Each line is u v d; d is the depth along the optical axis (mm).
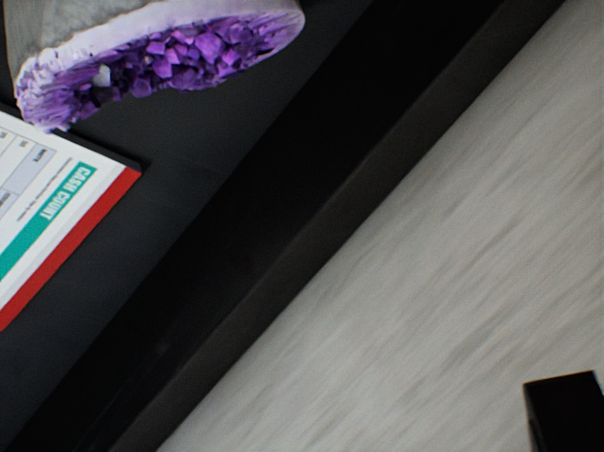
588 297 414
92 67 400
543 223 438
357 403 486
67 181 526
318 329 516
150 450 576
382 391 477
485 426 432
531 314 431
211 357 542
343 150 497
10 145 505
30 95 415
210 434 553
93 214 542
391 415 469
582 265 420
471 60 464
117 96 461
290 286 524
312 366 512
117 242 566
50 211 535
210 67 468
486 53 464
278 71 523
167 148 536
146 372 562
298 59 522
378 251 501
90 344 608
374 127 486
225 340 537
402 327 478
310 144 515
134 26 384
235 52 461
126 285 587
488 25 455
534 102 458
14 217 532
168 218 564
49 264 556
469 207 468
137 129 525
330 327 511
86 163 522
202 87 479
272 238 517
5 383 611
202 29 449
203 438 556
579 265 421
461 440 439
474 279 456
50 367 612
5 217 530
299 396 513
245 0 396
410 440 458
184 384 550
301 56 521
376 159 487
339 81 512
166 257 576
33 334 593
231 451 538
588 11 450
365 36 507
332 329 509
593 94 437
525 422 419
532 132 454
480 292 452
